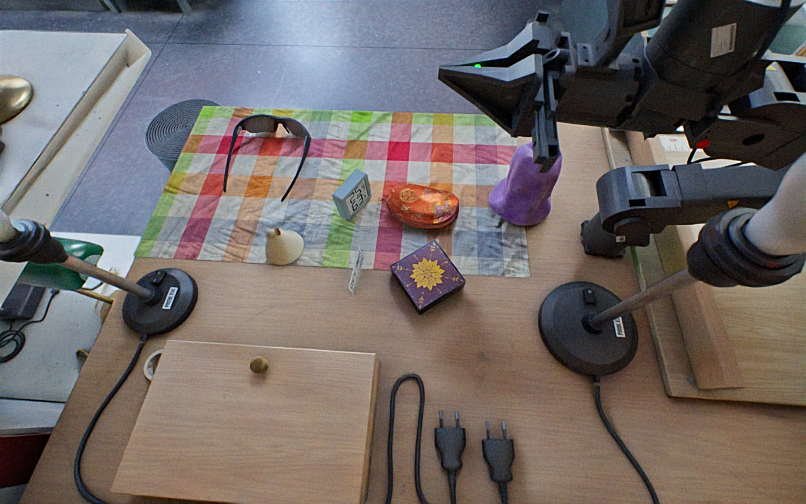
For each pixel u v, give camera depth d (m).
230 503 0.321
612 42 0.234
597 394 0.400
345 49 1.980
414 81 1.844
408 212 0.503
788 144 0.272
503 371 0.422
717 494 0.363
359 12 2.142
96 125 0.488
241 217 0.531
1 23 2.175
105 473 0.383
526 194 0.460
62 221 1.489
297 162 0.578
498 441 0.377
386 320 0.454
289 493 0.323
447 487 0.371
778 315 0.434
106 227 1.470
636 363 0.423
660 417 0.396
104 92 0.498
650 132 0.287
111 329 0.457
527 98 0.257
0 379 1.019
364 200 0.531
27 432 0.426
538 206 0.485
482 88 0.285
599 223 0.449
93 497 0.370
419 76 1.861
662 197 0.367
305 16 2.136
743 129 0.257
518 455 0.382
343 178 0.561
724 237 0.217
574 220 0.516
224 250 0.506
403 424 0.399
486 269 0.483
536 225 0.514
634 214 0.380
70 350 1.053
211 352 0.383
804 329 0.425
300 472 0.330
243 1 2.226
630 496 0.363
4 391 1.003
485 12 2.112
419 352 0.435
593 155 0.572
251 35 2.060
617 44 0.233
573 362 0.411
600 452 0.382
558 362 0.426
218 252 0.504
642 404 0.403
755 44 0.210
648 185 0.383
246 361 0.378
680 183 0.374
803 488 0.363
